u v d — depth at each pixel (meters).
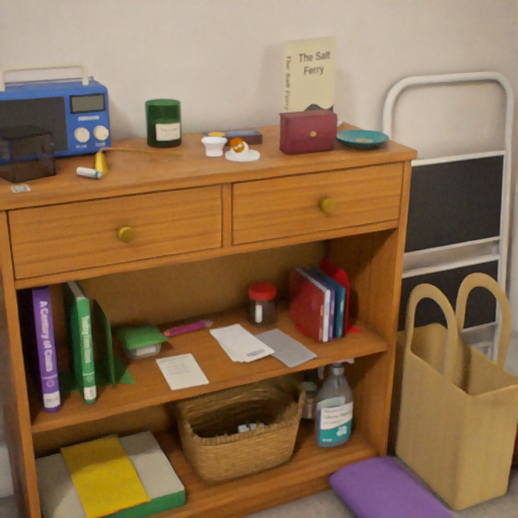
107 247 1.345
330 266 1.751
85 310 1.402
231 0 1.622
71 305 1.448
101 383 1.541
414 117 1.927
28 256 1.290
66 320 1.522
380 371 1.765
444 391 1.718
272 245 1.496
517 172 2.142
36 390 1.513
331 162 1.475
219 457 1.676
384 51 1.825
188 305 1.802
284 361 1.626
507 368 2.280
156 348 1.678
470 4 1.884
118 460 1.706
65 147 1.440
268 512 1.738
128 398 1.495
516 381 1.721
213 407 1.844
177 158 1.469
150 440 1.785
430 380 1.760
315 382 2.053
